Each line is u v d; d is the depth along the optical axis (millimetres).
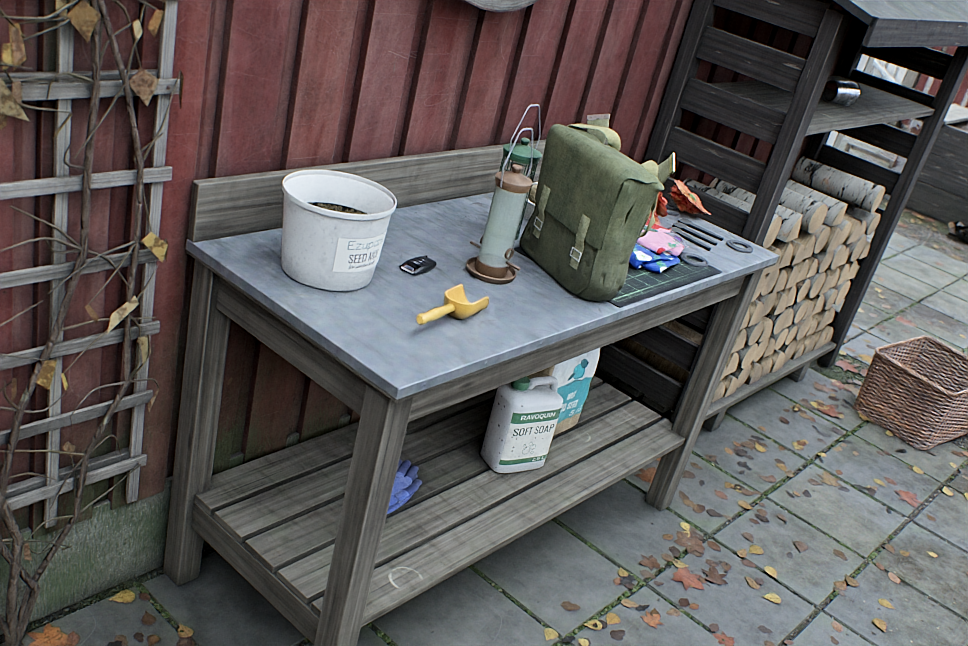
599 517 2873
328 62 1983
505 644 2348
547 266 2149
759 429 3546
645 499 2991
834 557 2956
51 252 1702
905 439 3708
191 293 1973
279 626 2244
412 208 2328
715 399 3412
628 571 2690
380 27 2038
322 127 2053
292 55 1933
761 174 2855
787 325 3617
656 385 3251
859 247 3783
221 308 1946
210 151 1897
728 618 2607
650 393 3273
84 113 1650
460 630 2356
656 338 3211
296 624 2017
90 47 1603
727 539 2918
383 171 2210
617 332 2205
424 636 2314
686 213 2753
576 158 2034
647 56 2834
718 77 3202
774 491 3204
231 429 2284
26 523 1997
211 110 1855
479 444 2590
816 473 3363
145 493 2179
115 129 1727
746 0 2773
